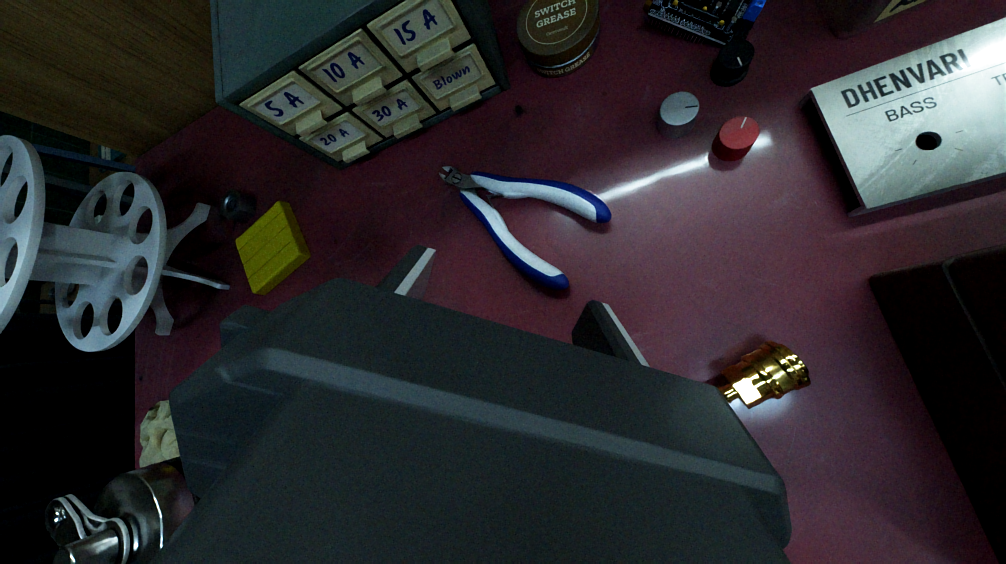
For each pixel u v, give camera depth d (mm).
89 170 1695
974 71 168
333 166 315
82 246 304
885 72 180
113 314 1573
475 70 247
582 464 51
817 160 198
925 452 168
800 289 193
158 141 434
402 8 194
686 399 70
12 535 1078
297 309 58
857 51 199
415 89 253
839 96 185
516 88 271
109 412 1653
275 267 318
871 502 173
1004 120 162
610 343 109
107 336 301
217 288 362
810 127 202
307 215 331
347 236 311
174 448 329
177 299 383
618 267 228
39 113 364
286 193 345
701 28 217
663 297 217
